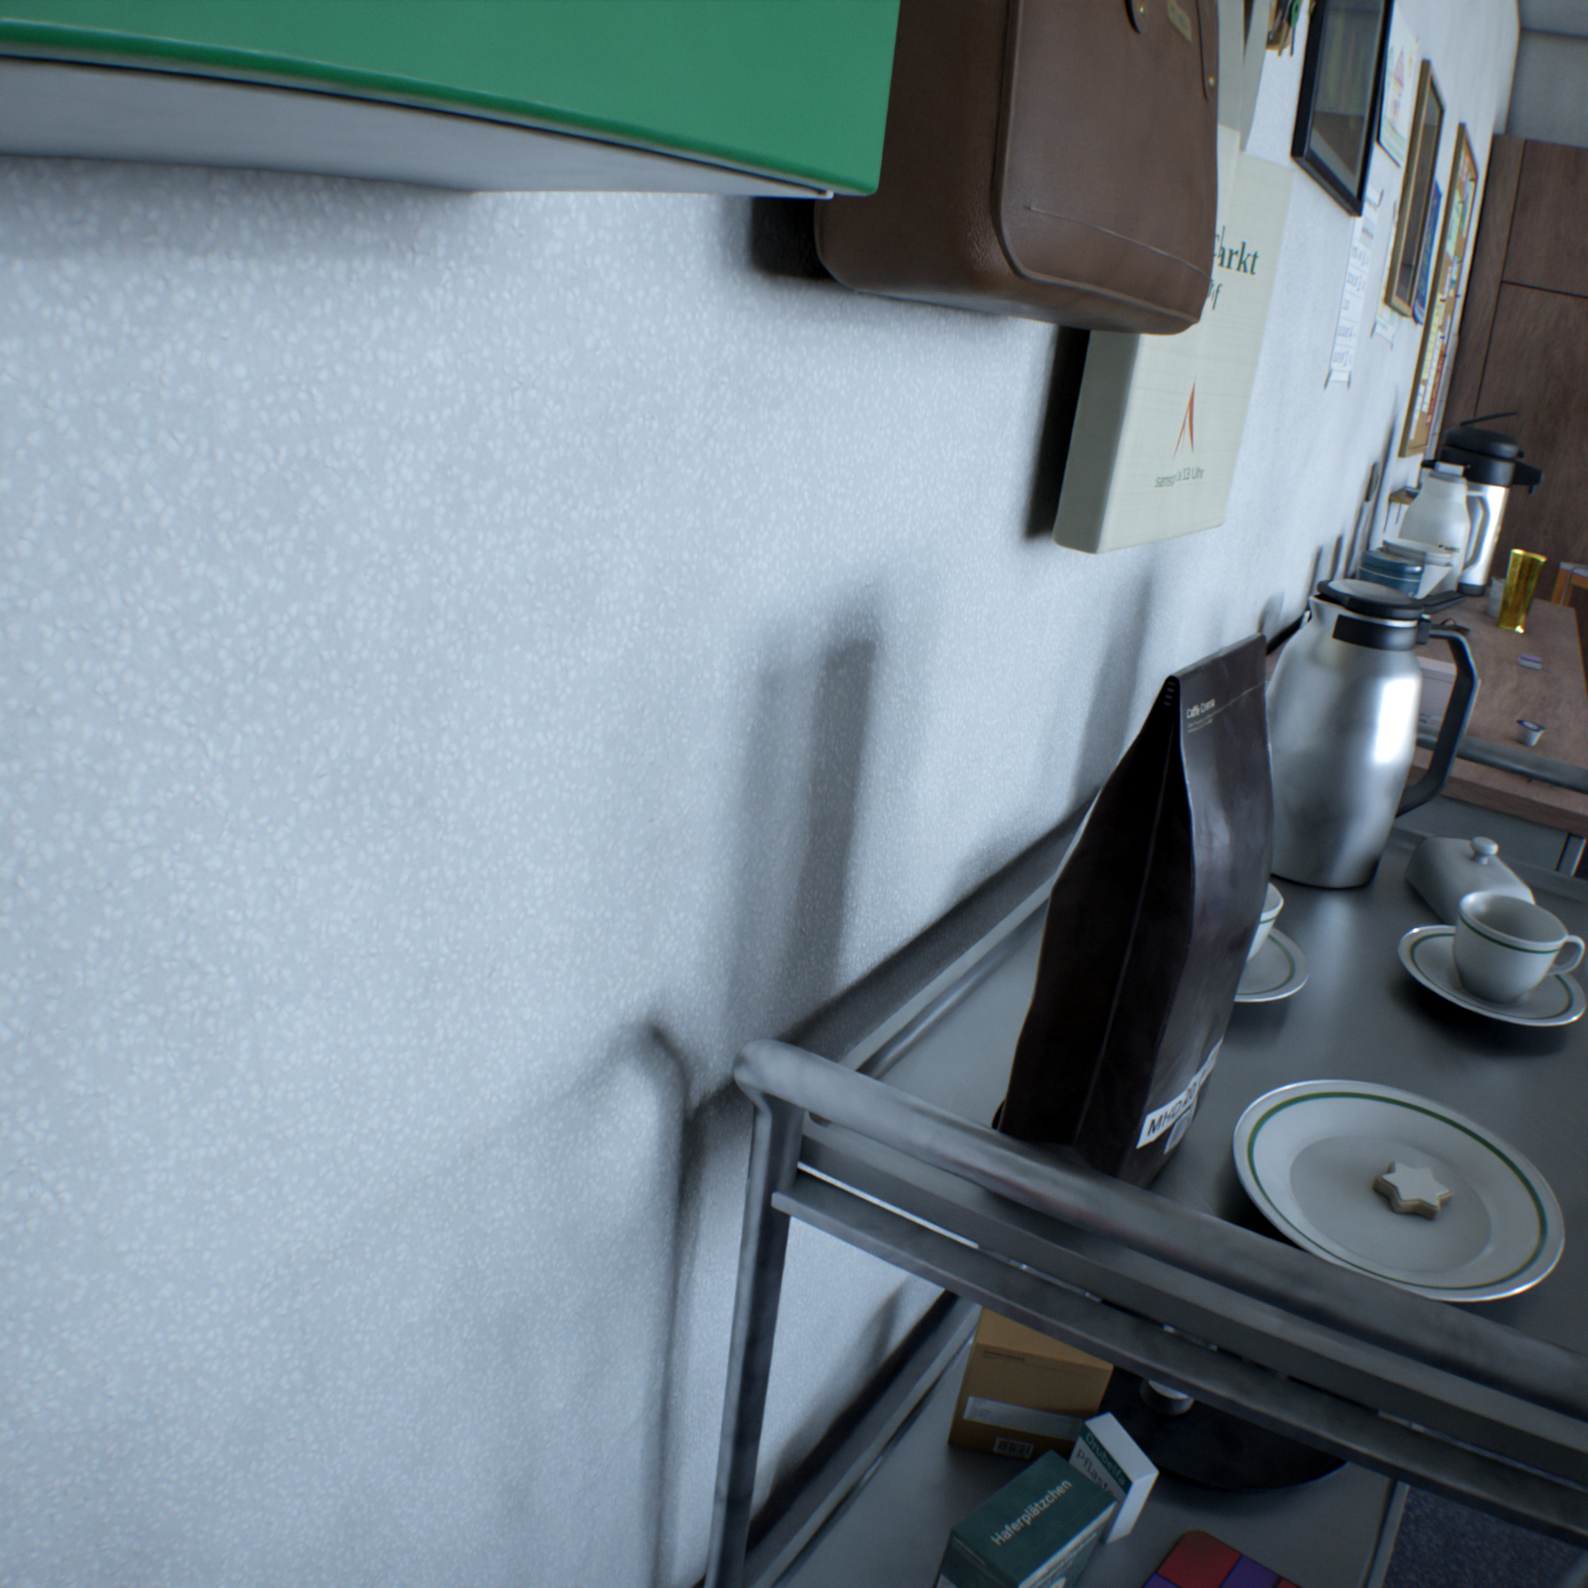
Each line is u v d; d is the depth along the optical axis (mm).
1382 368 2085
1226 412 925
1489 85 2795
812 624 606
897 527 651
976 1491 1016
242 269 293
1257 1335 515
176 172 267
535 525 421
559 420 414
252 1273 401
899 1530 971
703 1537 881
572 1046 536
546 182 305
